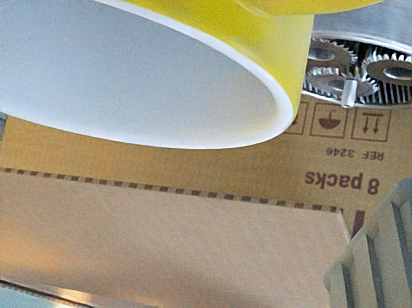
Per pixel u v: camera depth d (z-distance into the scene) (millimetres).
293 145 437
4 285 534
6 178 353
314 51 376
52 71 202
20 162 500
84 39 205
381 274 94
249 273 360
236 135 182
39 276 456
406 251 90
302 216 300
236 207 310
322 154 429
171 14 124
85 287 447
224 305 405
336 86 408
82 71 204
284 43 141
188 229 340
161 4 123
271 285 365
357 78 376
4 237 419
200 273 378
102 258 401
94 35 205
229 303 400
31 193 359
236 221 320
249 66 136
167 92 199
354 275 100
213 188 447
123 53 204
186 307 424
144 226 352
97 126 201
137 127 200
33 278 463
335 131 430
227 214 317
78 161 485
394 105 408
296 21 145
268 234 321
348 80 376
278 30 139
